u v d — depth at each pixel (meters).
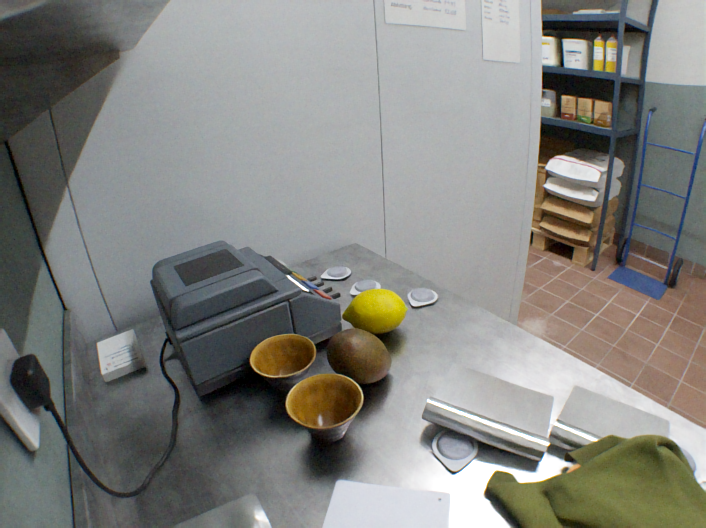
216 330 0.511
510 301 1.644
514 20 1.070
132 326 0.708
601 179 2.303
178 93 0.639
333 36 0.770
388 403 0.519
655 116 2.217
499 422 0.432
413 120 0.984
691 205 2.210
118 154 0.615
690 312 1.977
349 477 0.421
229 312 0.522
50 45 0.352
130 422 0.494
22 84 0.432
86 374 0.558
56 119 0.524
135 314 0.736
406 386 0.545
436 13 0.895
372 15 0.800
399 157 1.001
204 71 0.650
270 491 0.406
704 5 1.794
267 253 0.876
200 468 0.432
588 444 0.386
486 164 1.223
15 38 0.303
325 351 0.624
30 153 0.516
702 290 2.170
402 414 0.500
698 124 2.001
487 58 1.059
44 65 0.440
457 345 0.615
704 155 2.033
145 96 0.605
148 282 0.733
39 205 0.554
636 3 2.025
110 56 0.491
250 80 0.709
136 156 0.636
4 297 0.341
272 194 0.832
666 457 0.326
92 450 0.401
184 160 0.694
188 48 0.614
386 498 0.391
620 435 0.406
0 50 0.339
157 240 0.717
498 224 1.381
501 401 0.488
